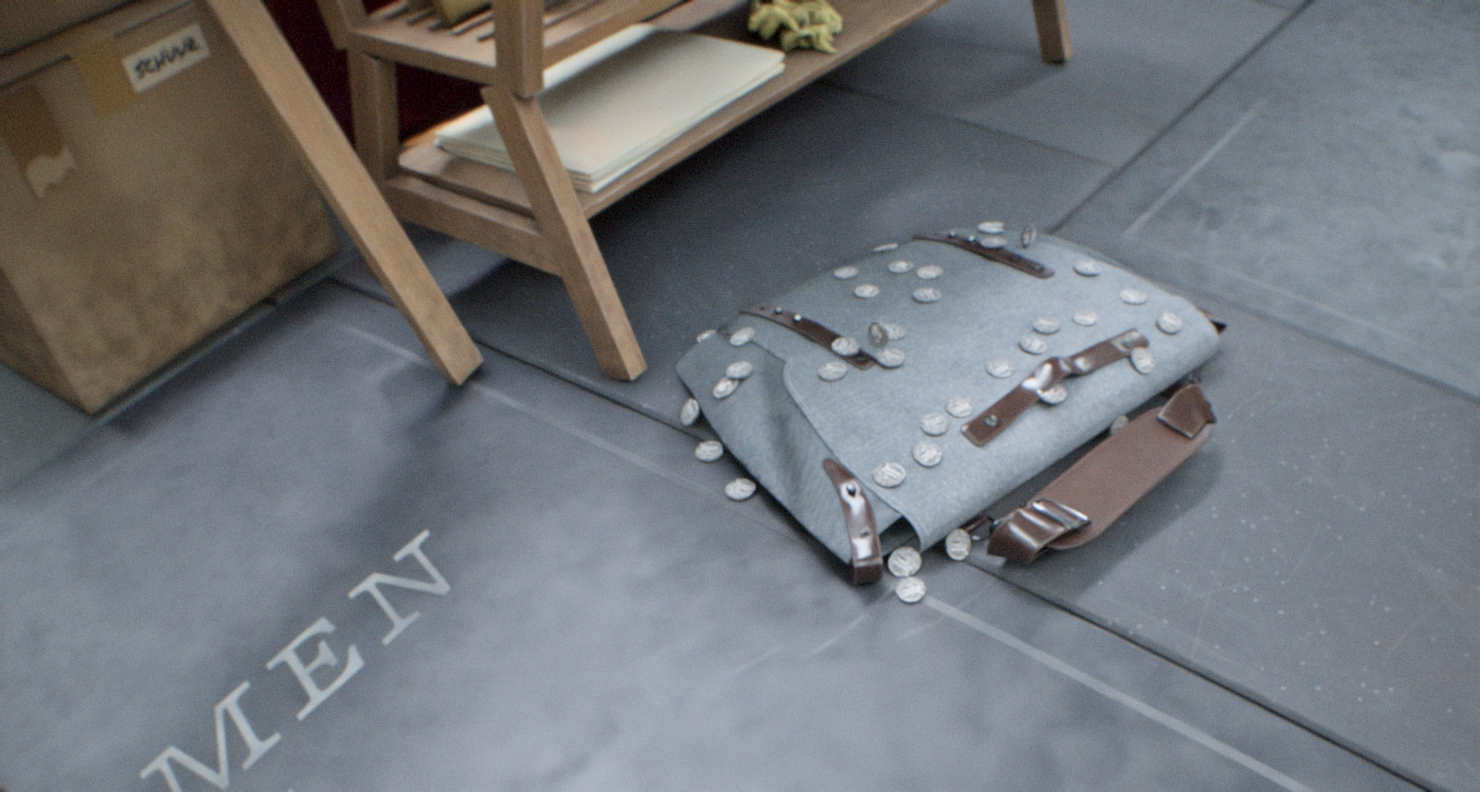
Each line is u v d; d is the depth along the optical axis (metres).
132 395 1.131
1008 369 0.989
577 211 0.977
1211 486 0.983
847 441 0.947
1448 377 1.073
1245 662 0.865
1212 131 1.387
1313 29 1.595
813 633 0.895
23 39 0.936
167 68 1.000
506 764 0.832
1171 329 1.033
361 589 0.943
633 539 0.964
